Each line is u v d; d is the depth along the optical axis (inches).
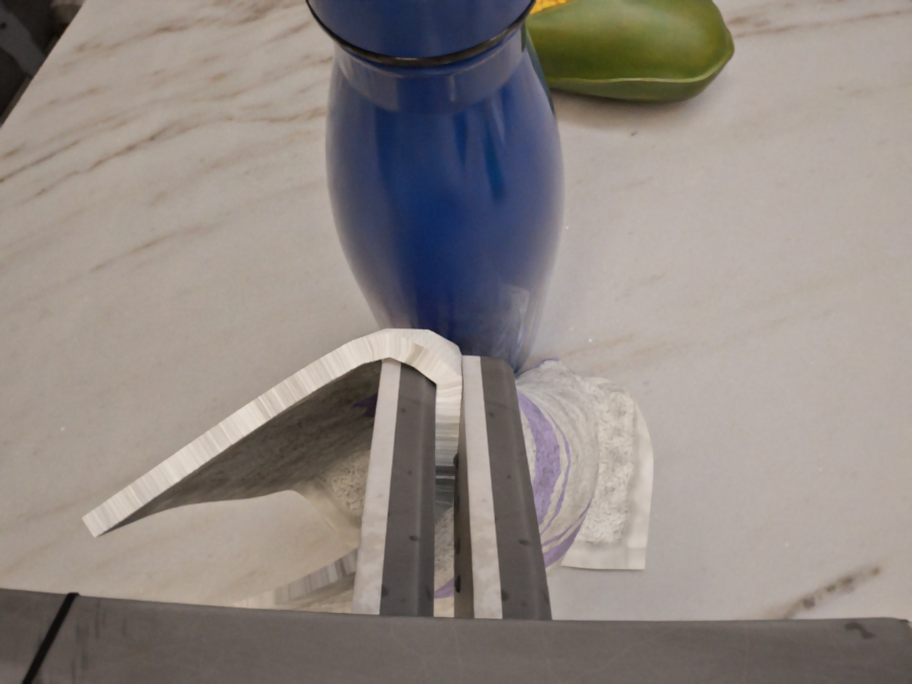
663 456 12.86
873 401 12.96
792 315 13.47
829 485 12.59
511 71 5.19
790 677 2.33
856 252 13.76
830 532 12.36
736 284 13.68
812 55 15.03
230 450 4.82
